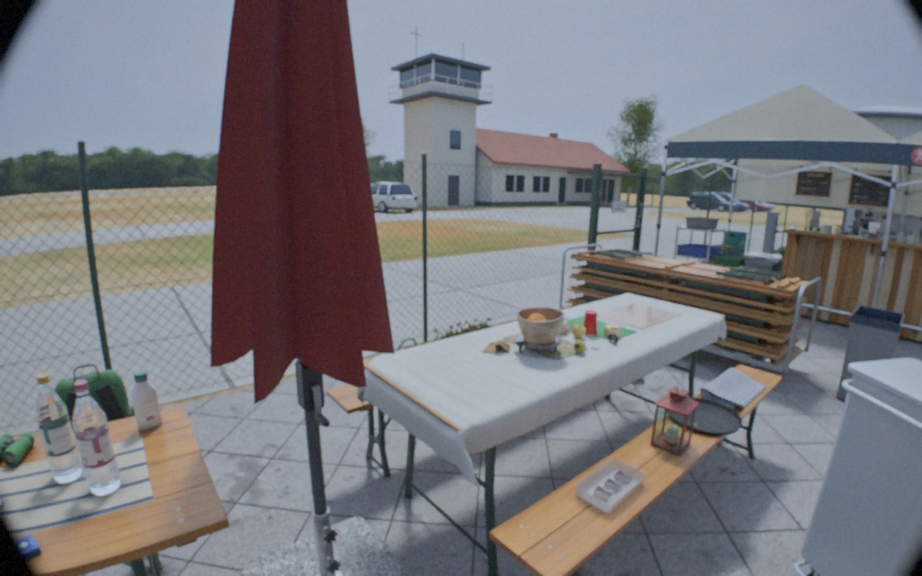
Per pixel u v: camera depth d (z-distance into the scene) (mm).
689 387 2841
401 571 1713
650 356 2185
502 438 1584
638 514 1500
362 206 1342
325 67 1126
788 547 1868
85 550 845
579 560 1288
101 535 899
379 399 1811
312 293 1233
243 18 1158
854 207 6886
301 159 1179
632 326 2560
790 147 5153
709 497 2251
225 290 1299
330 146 1156
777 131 5384
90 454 996
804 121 5321
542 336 2017
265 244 1139
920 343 4592
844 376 3252
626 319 2689
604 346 2233
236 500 2150
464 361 2003
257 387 1147
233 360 1340
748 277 3684
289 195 1197
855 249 5014
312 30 1119
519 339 2112
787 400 3325
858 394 1424
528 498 2264
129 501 1022
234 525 1979
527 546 1344
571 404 1817
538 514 1486
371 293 1399
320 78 1134
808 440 2751
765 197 7994
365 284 1382
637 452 1850
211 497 1075
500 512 2160
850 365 1507
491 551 1745
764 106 6015
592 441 2794
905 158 4224
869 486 1397
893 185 4371
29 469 1070
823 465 2473
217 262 1283
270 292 1168
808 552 1643
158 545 910
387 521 2077
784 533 1958
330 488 2293
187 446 1284
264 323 1152
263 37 1065
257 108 1078
